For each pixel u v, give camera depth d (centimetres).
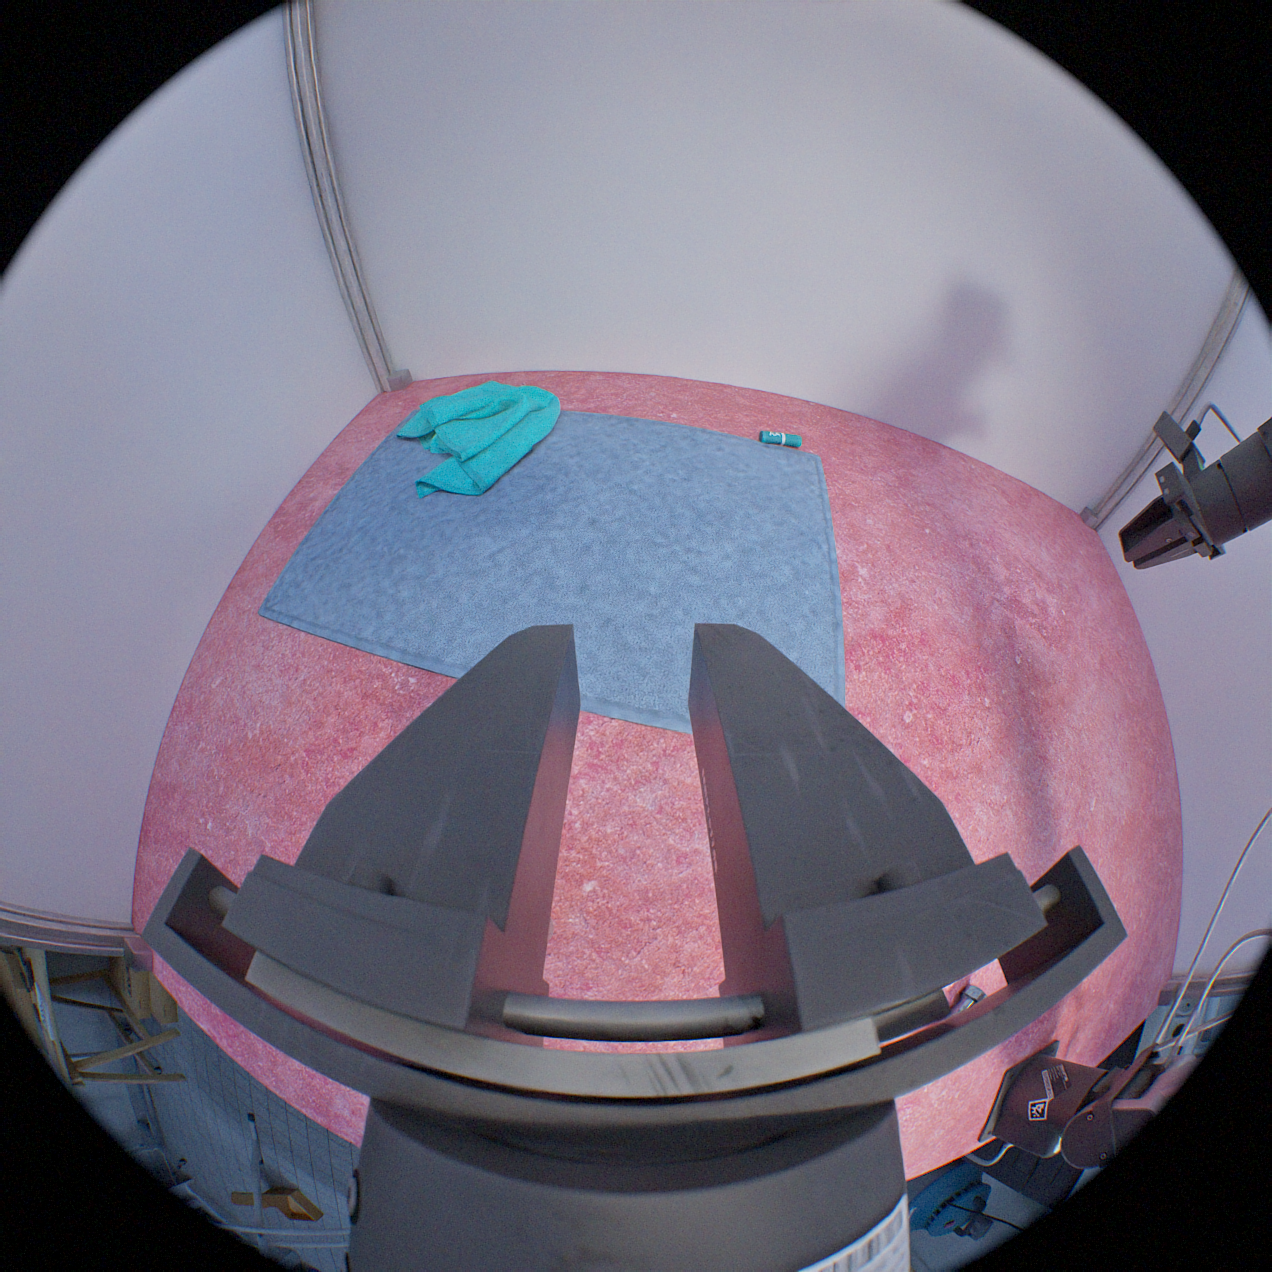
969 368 33.3
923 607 30.5
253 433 30.8
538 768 5.9
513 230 31.2
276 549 34.7
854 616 30.0
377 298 38.2
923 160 12.6
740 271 33.5
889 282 28.5
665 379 48.4
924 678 27.1
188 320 15.1
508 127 18.2
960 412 39.6
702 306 38.7
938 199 16.2
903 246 23.6
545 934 5.4
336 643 28.9
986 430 39.8
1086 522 40.1
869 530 34.8
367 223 27.0
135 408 13.8
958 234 18.7
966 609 30.5
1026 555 34.8
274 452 35.1
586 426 41.5
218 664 27.6
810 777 5.5
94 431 10.0
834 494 37.2
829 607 29.9
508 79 11.9
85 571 12.8
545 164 23.2
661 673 27.3
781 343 40.8
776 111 13.9
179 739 23.4
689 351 44.9
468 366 50.0
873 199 20.0
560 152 21.8
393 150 18.0
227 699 25.9
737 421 43.2
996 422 37.9
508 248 33.5
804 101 11.7
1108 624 29.8
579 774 24.4
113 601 16.7
